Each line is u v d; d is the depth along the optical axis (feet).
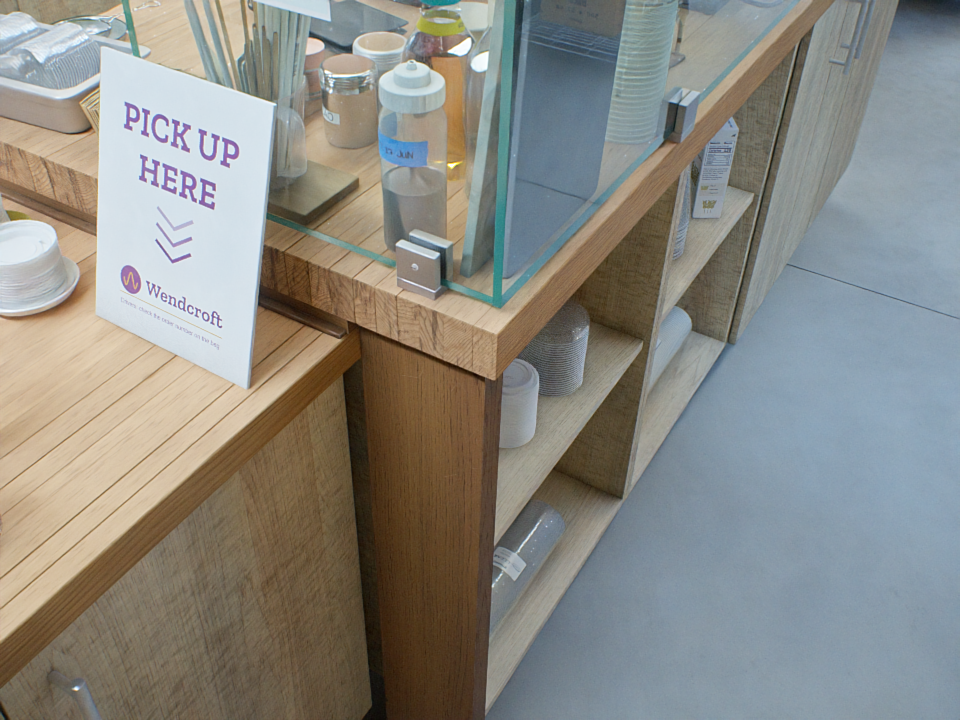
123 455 2.937
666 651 5.749
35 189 3.911
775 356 7.835
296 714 4.291
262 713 3.998
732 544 6.368
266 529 3.506
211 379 3.205
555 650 5.737
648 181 3.785
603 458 6.013
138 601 2.992
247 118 2.836
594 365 5.148
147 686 3.198
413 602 4.303
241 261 3.011
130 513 2.767
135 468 2.898
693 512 6.569
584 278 3.526
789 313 8.272
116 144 3.142
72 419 3.049
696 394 7.469
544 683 5.572
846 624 5.918
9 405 3.090
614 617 5.921
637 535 6.408
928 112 11.236
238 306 3.072
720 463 6.920
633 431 5.749
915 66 12.210
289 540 3.682
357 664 4.698
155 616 3.098
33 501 2.792
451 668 4.457
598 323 5.425
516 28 2.686
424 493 3.789
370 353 3.478
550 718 5.408
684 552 6.310
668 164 3.940
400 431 3.645
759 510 6.595
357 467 4.210
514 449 4.667
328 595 4.146
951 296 8.510
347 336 3.396
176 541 3.054
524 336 3.201
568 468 6.235
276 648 3.902
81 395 3.133
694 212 6.239
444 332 3.112
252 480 3.311
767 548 6.349
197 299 3.157
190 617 3.276
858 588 6.123
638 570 6.192
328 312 3.382
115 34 4.573
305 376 3.245
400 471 3.791
